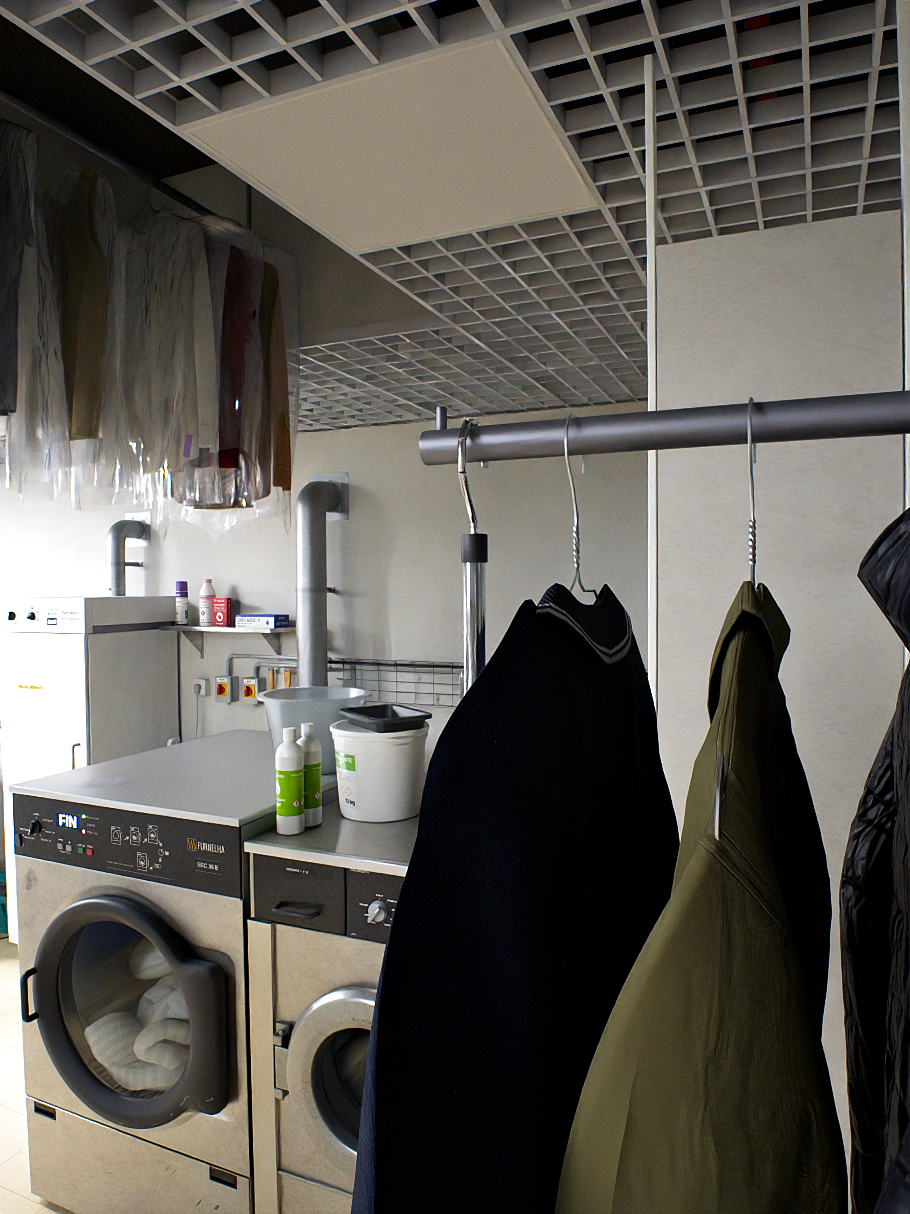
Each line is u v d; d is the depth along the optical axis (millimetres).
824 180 1612
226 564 4453
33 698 4132
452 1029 376
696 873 326
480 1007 372
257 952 2148
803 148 1533
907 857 549
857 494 998
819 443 1014
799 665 1030
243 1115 2183
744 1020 324
